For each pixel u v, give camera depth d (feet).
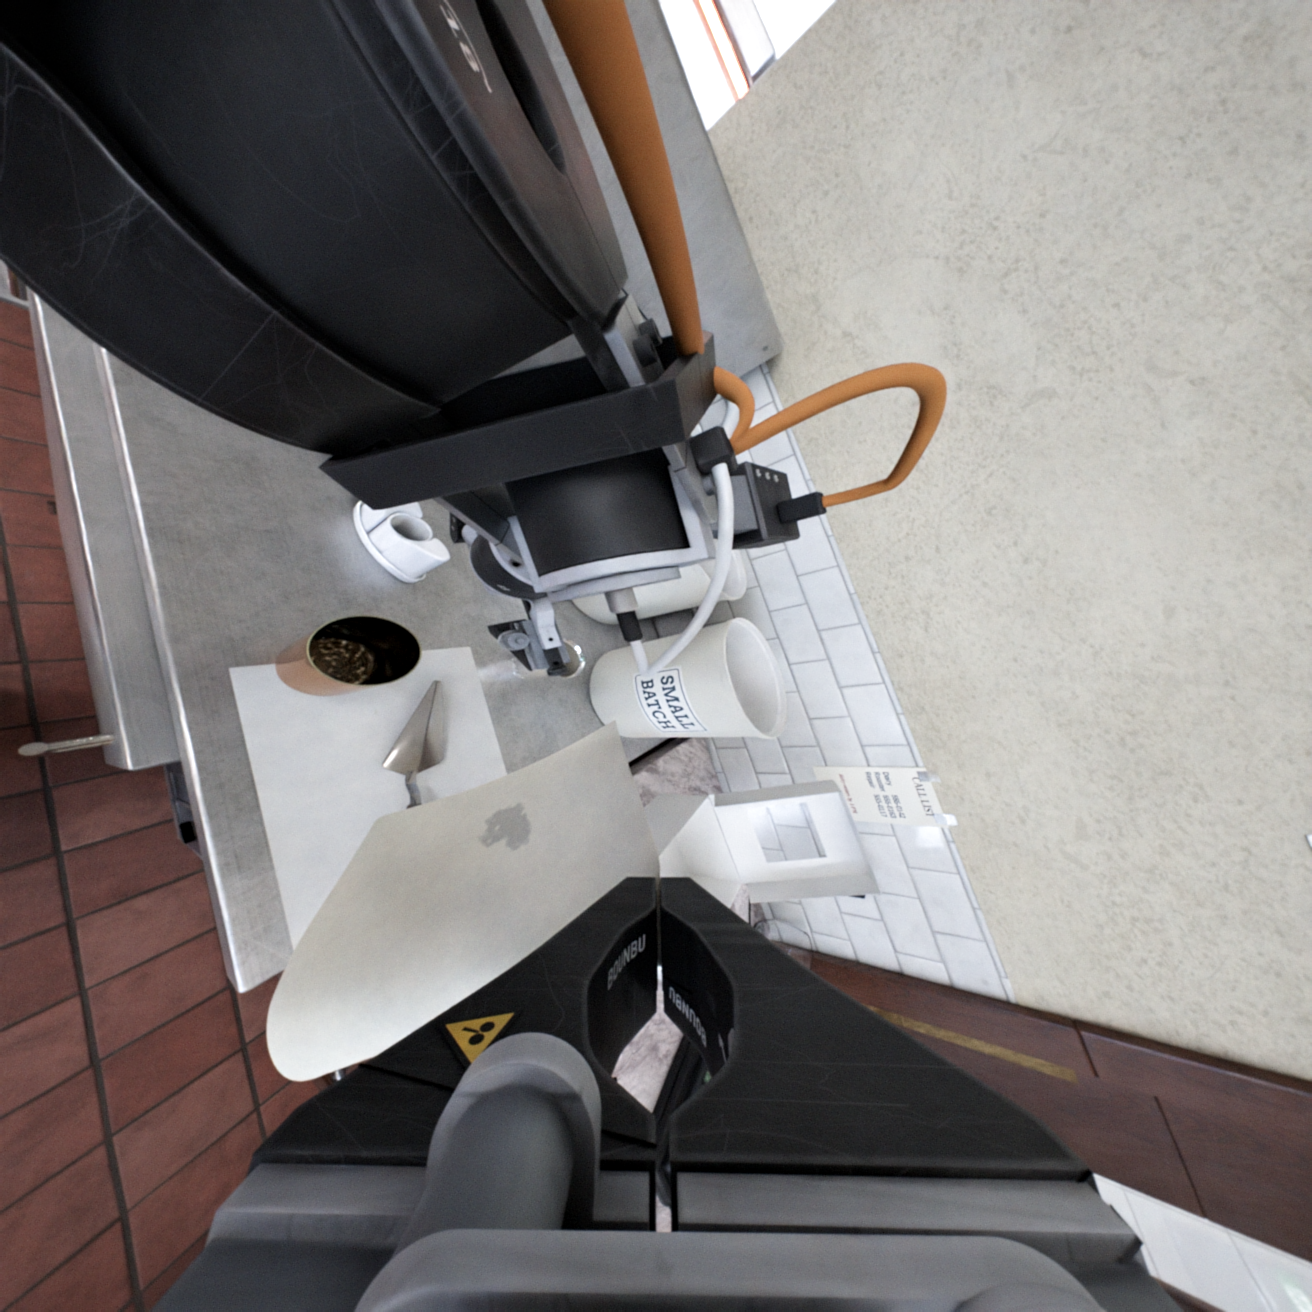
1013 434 1.818
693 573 1.756
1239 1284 3.252
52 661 2.376
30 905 2.081
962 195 1.828
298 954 0.443
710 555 0.370
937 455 1.979
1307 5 1.315
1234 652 1.538
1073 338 1.684
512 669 1.688
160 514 0.979
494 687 1.601
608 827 0.461
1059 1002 1.942
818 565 2.343
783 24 8.110
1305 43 1.324
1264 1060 1.604
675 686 1.721
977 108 1.771
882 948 2.372
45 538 2.496
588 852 0.448
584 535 0.330
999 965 2.061
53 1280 1.840
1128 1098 1.964
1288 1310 3.104
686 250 0.174
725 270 1.666
